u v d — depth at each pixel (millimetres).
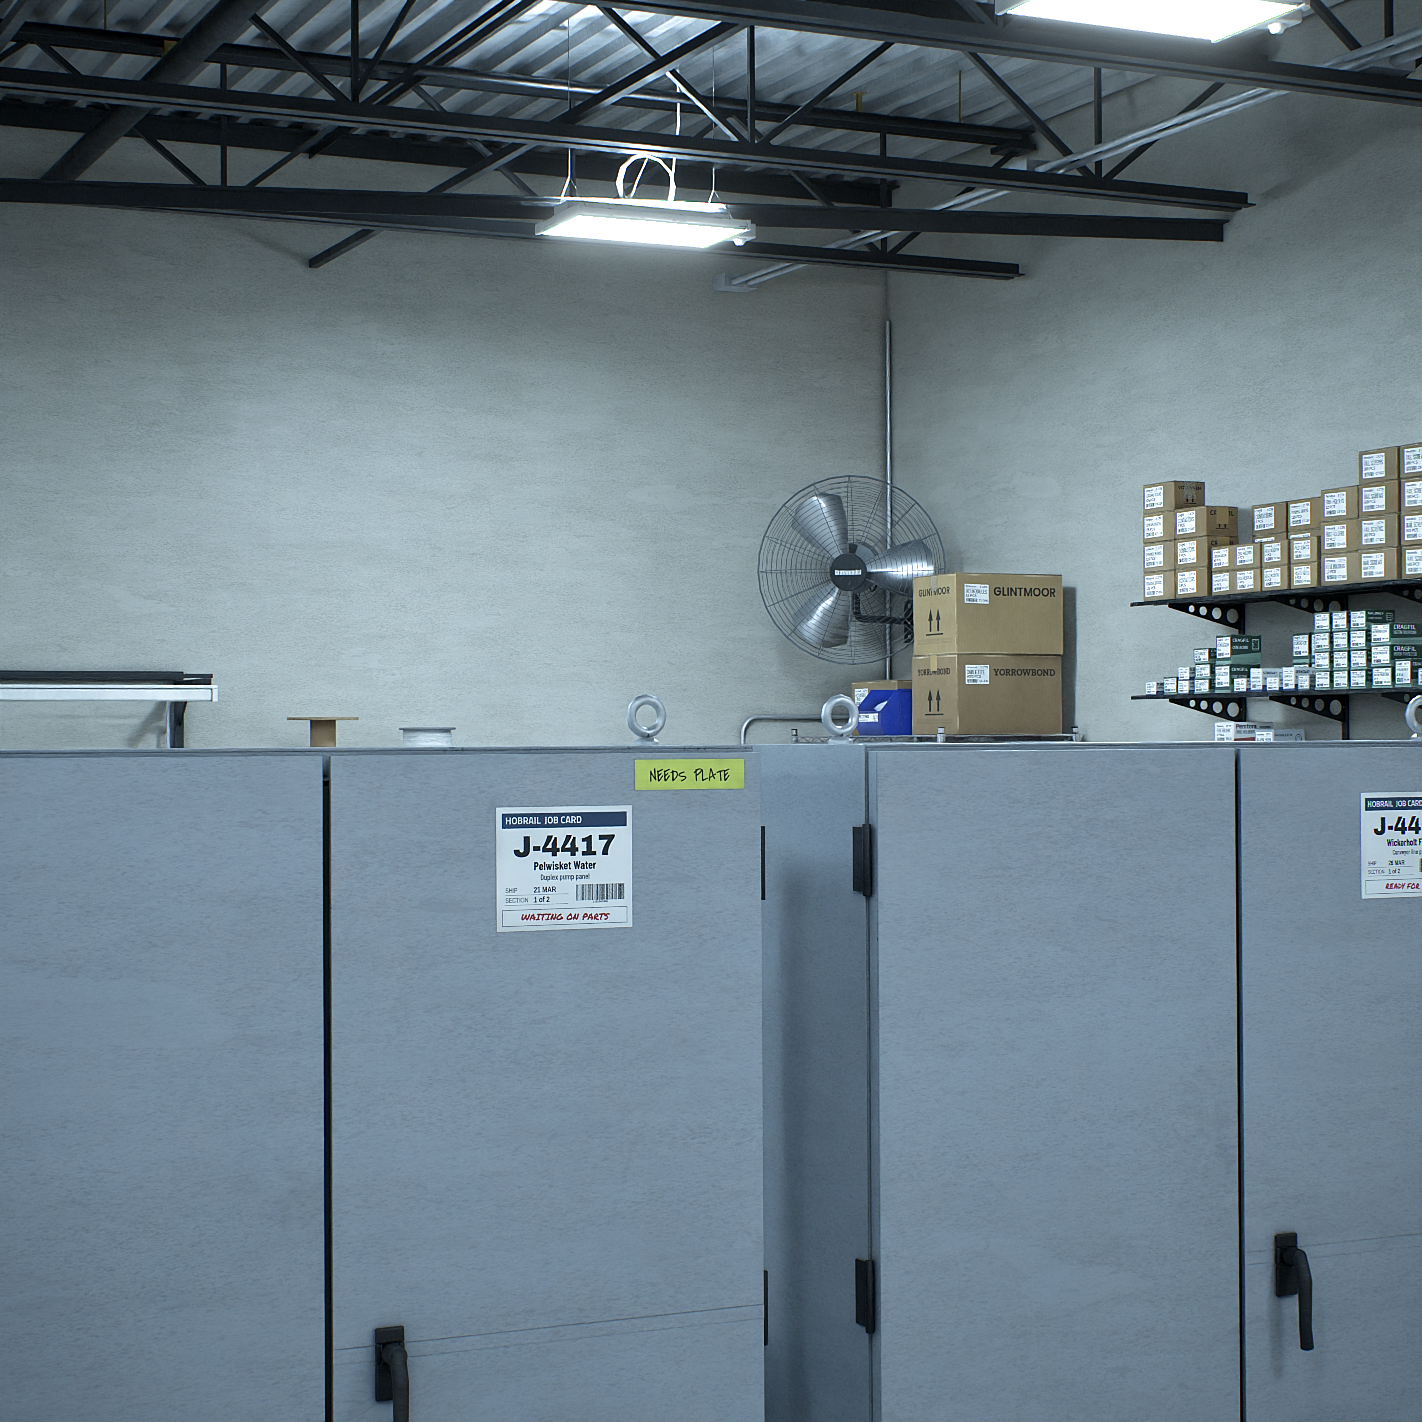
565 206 8587
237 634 10144
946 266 10145
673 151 8054
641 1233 3502
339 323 10335
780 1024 3924
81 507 9897
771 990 3951
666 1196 3518
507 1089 3425
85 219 9919
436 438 10499
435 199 8676
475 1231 3403
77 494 9892
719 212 8809
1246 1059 3922
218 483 10121
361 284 10375
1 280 9784
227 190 8537
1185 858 3881
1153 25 6245
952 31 6787
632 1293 3495
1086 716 9980
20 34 8663
